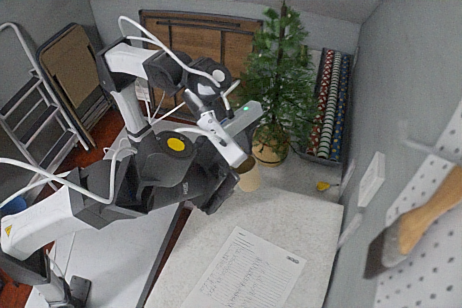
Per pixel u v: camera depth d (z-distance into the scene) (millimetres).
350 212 719
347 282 515
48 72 1588
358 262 495
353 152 923
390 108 561
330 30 1427
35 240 353
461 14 236
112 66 655
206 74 488
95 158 2023
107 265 762
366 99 881
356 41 1407
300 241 714
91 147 2096
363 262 465
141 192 375
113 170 357
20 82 1477
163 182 376
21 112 1551
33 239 350
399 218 261
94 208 345
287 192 814
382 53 725
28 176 1726
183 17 1692
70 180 367
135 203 366
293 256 687
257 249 706
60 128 1960
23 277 374
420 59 397
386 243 271
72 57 1743
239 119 488
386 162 512
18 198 1518
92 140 2026
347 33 1396
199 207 487
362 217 581
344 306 466
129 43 692
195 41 1779
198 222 763
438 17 315
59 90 1695
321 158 976
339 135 1039
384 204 456
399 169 424
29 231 338
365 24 1163
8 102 1374
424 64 376
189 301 621
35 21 1426
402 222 252
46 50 1558
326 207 774
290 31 675
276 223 753
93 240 815
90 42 1870
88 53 1869
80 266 755
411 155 381
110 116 2315
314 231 730
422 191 270
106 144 2110
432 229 220
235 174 458
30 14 1364
